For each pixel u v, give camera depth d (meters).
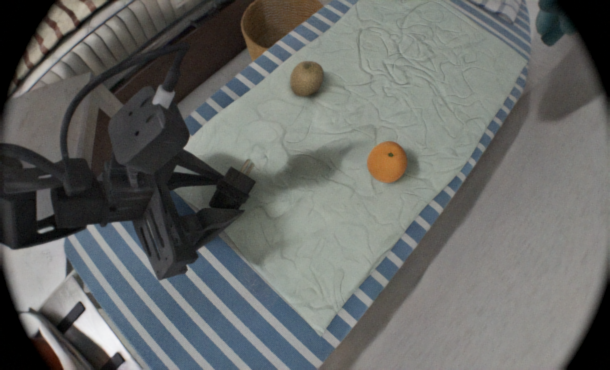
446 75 0.411
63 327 0.303
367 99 0.396
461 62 0.420
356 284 0.318
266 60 0.419
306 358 0.295
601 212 0.197
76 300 0.318
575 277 0.183
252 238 0.334
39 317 0.280
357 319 0.310
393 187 0.355
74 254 0.327
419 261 0.583
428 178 0.358
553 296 0.193
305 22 0.444
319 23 0.443
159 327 0.303
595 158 0.252
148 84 1.172
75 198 0.191
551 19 0.216
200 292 0.316
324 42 0.428
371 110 0.390
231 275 0.322
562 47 0.603
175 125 0.177
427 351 0.300
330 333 0.303
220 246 0.333
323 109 0.390
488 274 0.309
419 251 0.639
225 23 1.274
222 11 1.209
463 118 0.387
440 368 0.255
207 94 1.437
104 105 0.578
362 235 0.336
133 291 0.315
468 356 0.234
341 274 0.322
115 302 0.310
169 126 0.172
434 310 0.362
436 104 0.394
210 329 0.304
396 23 0.444
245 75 0.410
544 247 0.248
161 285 0.318
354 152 0.370
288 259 0.327
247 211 0.345
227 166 0.363
